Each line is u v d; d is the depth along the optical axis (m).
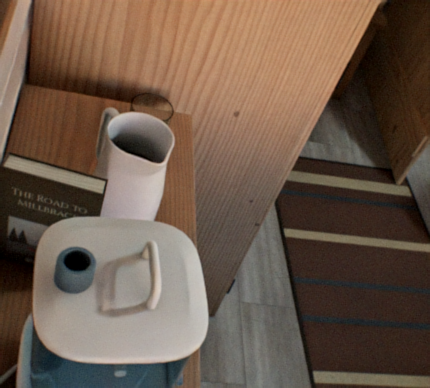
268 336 2.096
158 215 1.054
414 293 2.402
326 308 2.237
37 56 1.234
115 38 1.212
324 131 2.945
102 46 1.224
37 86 1.187
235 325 2.089
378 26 2.825
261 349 2.055
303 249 2.398
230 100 1.338
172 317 0.621
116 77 1.280
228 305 2.136
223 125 1.390
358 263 2.427
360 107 3.162
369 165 2.865
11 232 0.868
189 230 1.050
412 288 2.417
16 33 0.979
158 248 0.674
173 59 1.254
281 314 2.171
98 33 1.202
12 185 0.800
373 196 2.720
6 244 0.889
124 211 0.930
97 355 0.578
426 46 2.760
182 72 1.278
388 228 2.608
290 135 1.421
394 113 2.941
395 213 2.684
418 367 2.173
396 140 2.873
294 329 2.143
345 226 2.546
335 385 2.035
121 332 0.595
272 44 1.238
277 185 1.548
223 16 1.186
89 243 0.653
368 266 2.431
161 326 0.611
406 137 2.754
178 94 1.320
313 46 1.246
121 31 1.201
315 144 2.860
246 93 1.326
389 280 2.412
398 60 2.969
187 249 0.688
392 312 2.308
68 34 1.200
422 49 2.790
